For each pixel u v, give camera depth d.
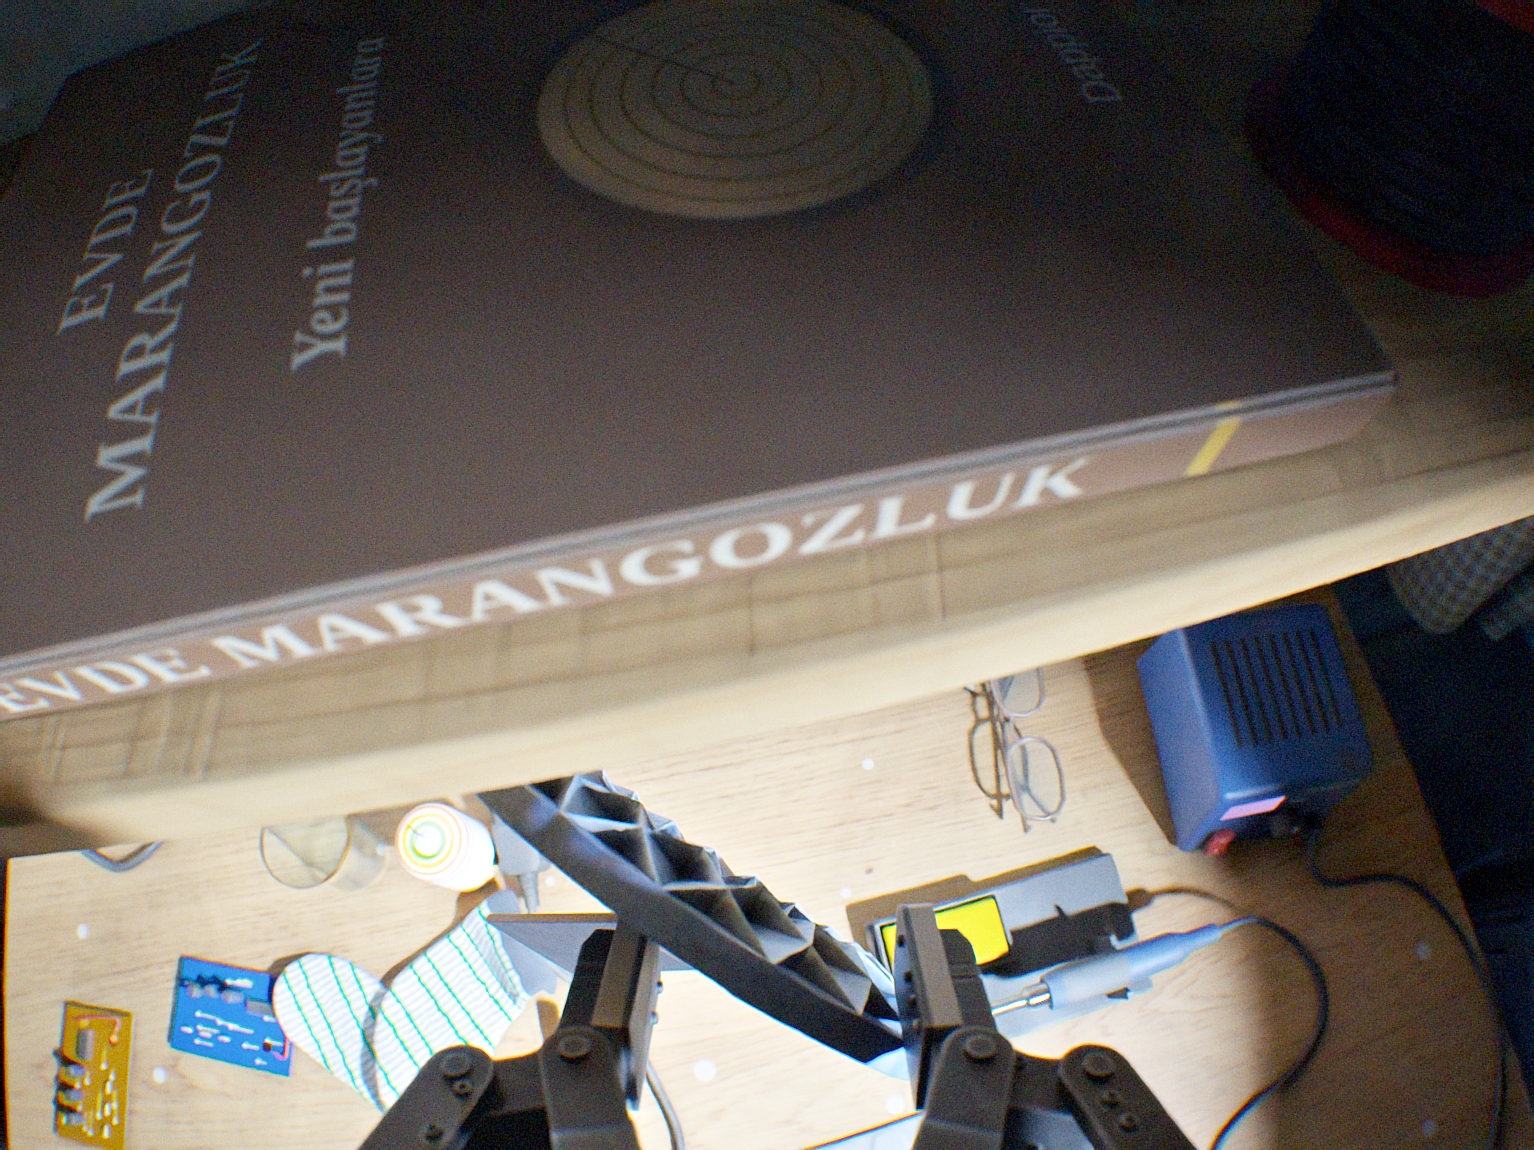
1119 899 0.506
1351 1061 0.449
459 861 0.483
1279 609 0.519
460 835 0.488
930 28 0.142
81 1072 0.458
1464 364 0.123
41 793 0.097
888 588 0.108
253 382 0.109
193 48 0.159
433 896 0.535
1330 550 0.111
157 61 0.158
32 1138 0.440
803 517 0.099
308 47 0.152
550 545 0.095
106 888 0.533
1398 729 1.281
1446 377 0.121
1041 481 0.104
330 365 0.109
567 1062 0.122
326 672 0.105
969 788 0.559
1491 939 0.767
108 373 0.112
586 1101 0.115
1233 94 0.158
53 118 0.152
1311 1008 0.469
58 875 0.537
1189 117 0.129
